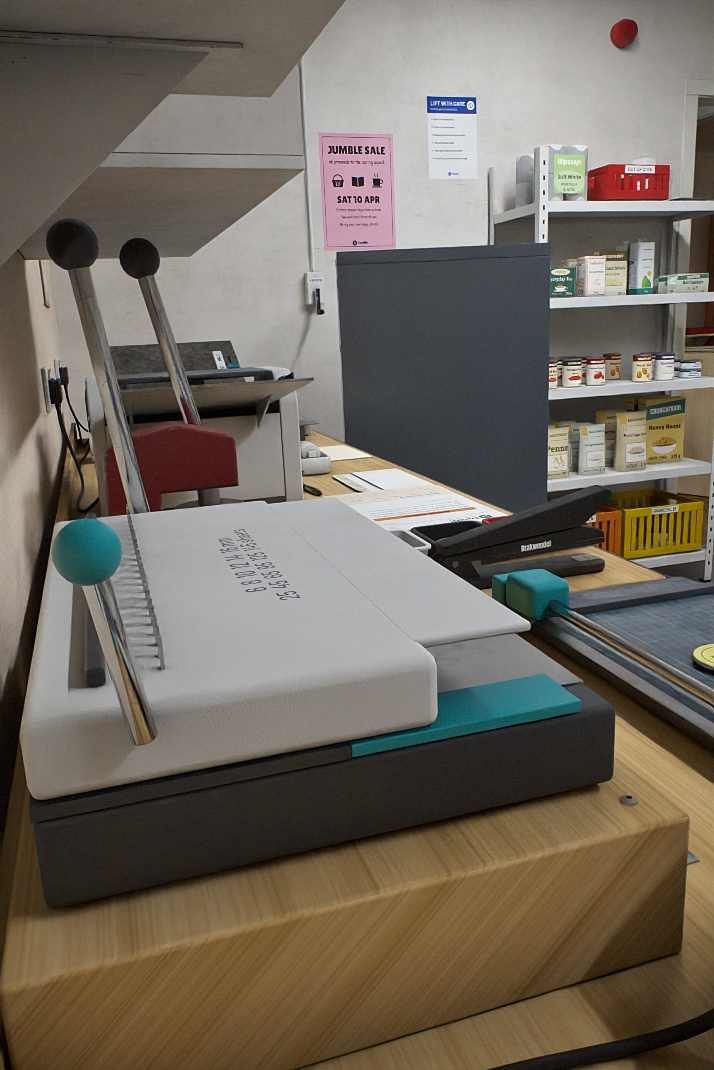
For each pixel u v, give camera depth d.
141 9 0.485
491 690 0.397
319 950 0.333
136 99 0.546
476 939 0.356
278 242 3.157
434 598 0.427
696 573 3.746
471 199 3.348
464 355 2.395
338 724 0.346
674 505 3.504
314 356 3.297
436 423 2.441
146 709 0.308
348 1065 0.345
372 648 0.365
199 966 0.318
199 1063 0.328
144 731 0.308
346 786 0.354
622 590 0.874
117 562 0.290
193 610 0.425
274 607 0.424
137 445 0.849
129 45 0.533
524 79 3.303
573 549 0.987
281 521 0.612
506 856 0.355
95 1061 0.313
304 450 1.709
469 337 2.382
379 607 0.417
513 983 0.368
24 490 0.994
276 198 3.119
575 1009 0.368
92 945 0.314
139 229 1.158
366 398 2.417
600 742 0.391
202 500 0.904
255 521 0.616
